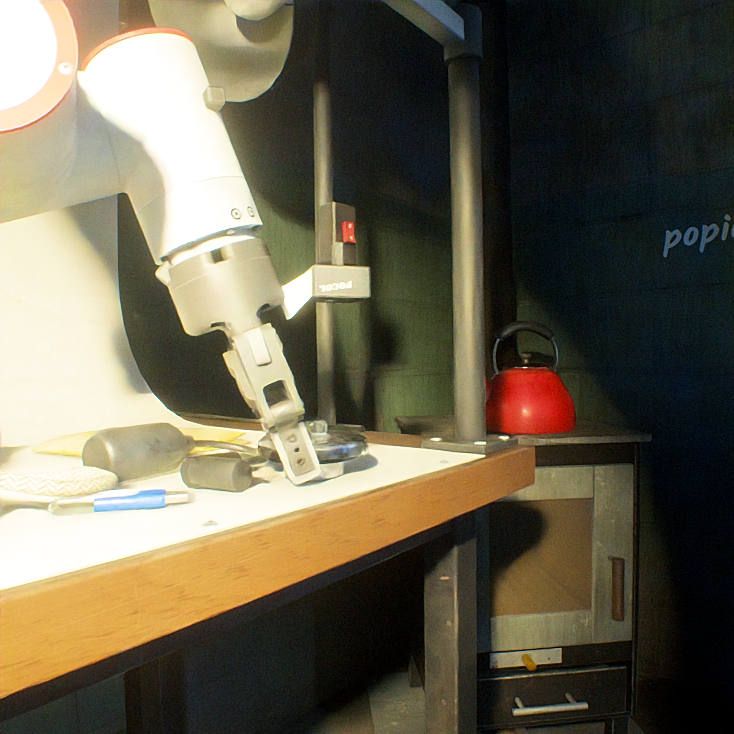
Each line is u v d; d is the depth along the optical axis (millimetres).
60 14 234
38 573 227
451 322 1854
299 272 1343
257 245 387
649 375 1469
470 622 568
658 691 1394
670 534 1441
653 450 1467
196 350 1129
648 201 1460
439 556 560
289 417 351
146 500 327
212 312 372
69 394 772
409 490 404
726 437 1356
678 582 1428
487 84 1313
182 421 796
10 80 225
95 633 234
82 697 946
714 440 1373
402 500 398
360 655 1502
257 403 371
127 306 1020
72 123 283
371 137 1548
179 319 1100
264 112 1263
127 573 245
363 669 1511
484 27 1311
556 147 1615
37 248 831
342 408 1455
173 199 361
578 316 1586
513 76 1694
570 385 1606
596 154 1543
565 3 1583
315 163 685
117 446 385
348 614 1468
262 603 372
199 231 364
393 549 480
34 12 229
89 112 336
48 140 260
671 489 1438
